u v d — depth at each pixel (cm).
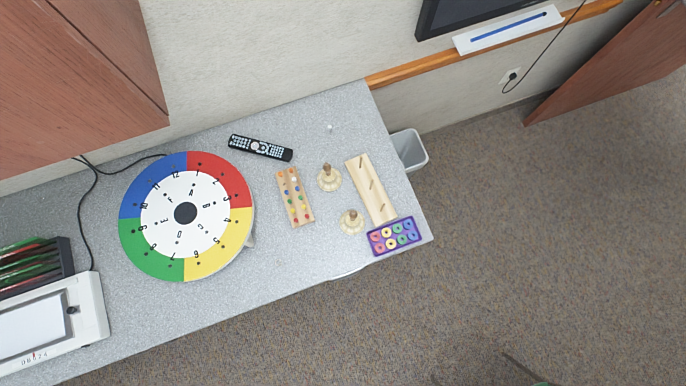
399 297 194.9
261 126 121.9
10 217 113.4
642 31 140.0
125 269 109.4
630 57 165.3
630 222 206.2
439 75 147.4
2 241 111.4
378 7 96.5
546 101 194.6
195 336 189.3
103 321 103.3
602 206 208.6
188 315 106.0
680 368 186.3
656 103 226.1
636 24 135.0
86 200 114.9
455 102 182.1
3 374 97.2
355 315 192.4
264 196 115.5
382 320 191.8
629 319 192.5
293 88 118.0
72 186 116.1
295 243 111.7
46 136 52.3
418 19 103.4
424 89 154.7
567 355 187.7
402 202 115.2
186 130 118.4
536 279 197.7
